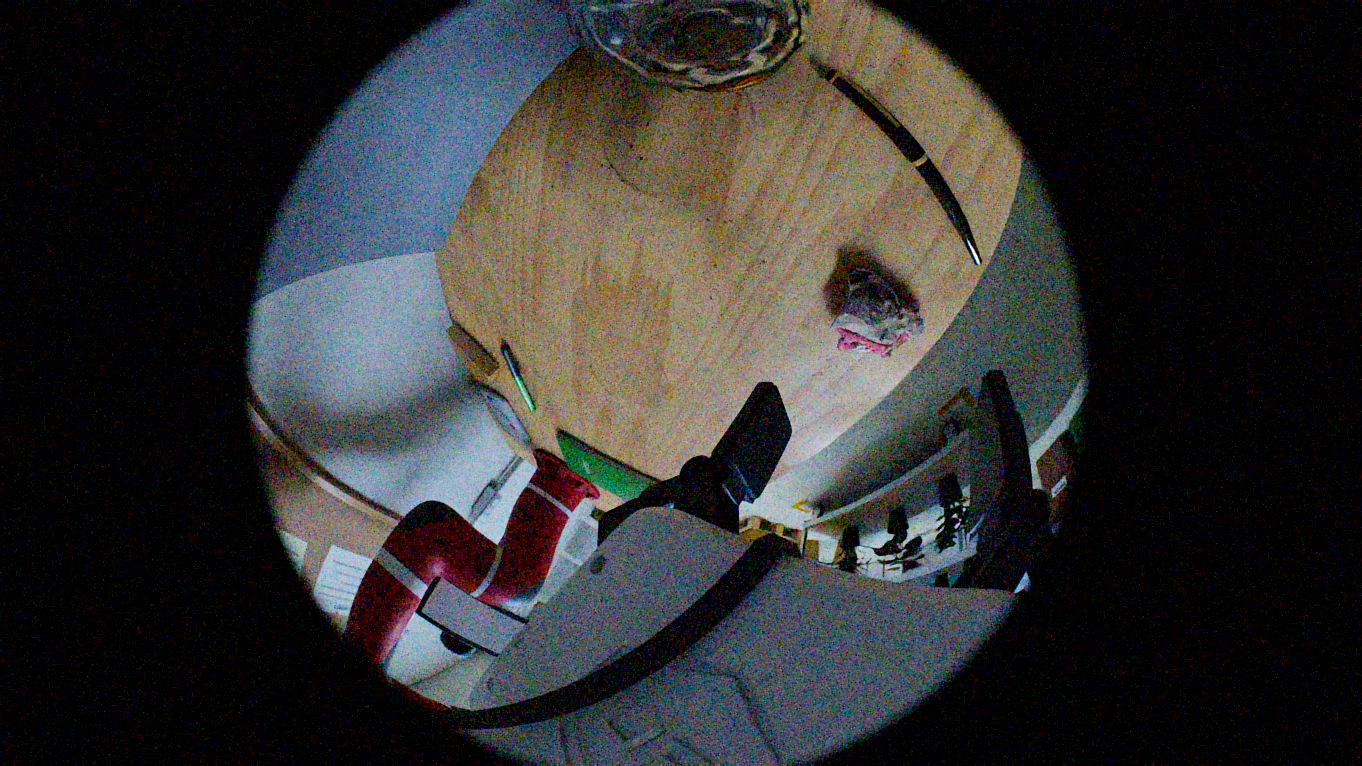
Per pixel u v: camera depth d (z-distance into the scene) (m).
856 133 0.065
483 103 0.067
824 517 1.325
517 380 0.341
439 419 0.417
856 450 1.094
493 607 0.294
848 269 0.116
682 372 0.217
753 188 0.112
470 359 0.339
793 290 0.139
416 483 0.364
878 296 0.100
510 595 0.278
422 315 0.299
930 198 0.063
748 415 0.085
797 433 0.208
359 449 0.200
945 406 0.705
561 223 0.168
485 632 0.240
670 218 0.141
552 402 0.355
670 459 0.320
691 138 0.103
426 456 0.393
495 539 0.844
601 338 0.230
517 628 0.297
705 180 0.118
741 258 0.141
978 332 0.467
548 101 0.100
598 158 0.126
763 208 0.117
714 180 0.116
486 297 0.267
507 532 0.413
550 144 0.125
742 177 0.110
